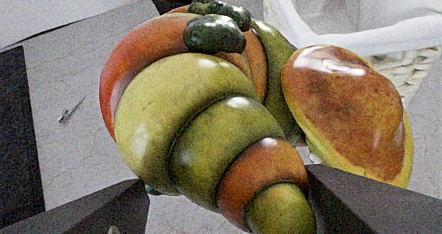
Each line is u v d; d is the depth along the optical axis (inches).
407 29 13.73
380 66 15.56
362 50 14.16
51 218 2.88
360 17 19.72
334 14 22.17
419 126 17.60
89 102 21.43
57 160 19.05
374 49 14.18
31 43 25.84
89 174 18.25
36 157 19.13
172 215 16.31
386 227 1.99
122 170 18.15
